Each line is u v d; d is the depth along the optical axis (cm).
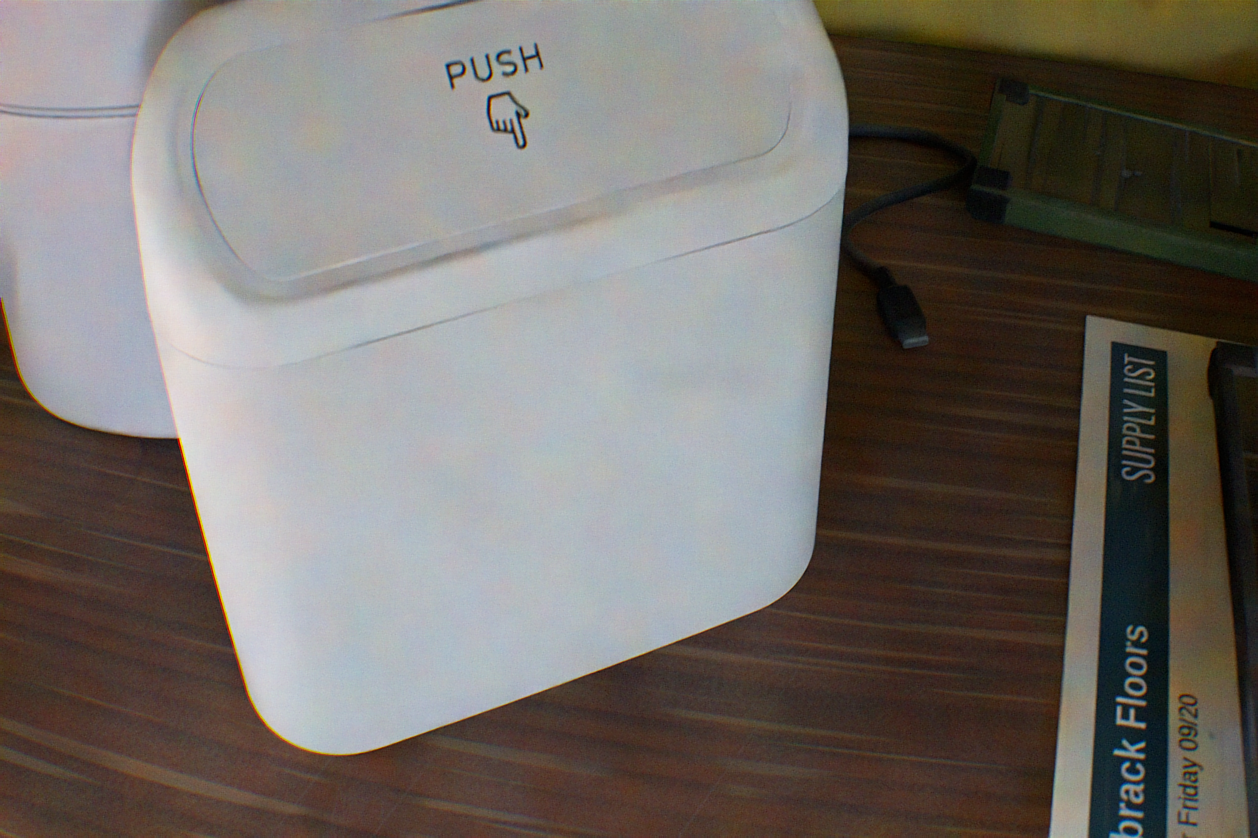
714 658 33.2
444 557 28.2
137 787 27.6
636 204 27.7
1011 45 62.6
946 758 31.5
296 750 29.3
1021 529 37.7
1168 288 47.3
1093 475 39.4
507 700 31.1
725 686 32.6
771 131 29.6
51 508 33.8
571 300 27.2
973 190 48.1
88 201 32.4
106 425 35.7
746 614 34.3
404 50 27.2
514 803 29.2
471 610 29.3
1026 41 62.5
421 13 27.6
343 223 25.3
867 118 54.4
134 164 24.4
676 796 30.0
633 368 28.8
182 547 33.5
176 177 24.2
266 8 26.4
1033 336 44.5
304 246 24.8
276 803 28.1
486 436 27.5
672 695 32.2
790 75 33.0
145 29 30.7
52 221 32.6
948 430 40.6
